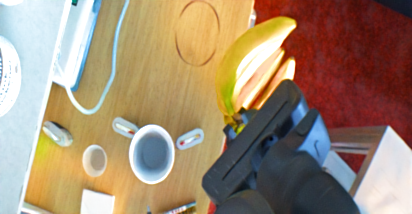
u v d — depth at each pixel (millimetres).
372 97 1662
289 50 1746
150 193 954
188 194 940
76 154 989
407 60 1645
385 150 930
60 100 1007
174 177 949
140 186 959
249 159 719
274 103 752
